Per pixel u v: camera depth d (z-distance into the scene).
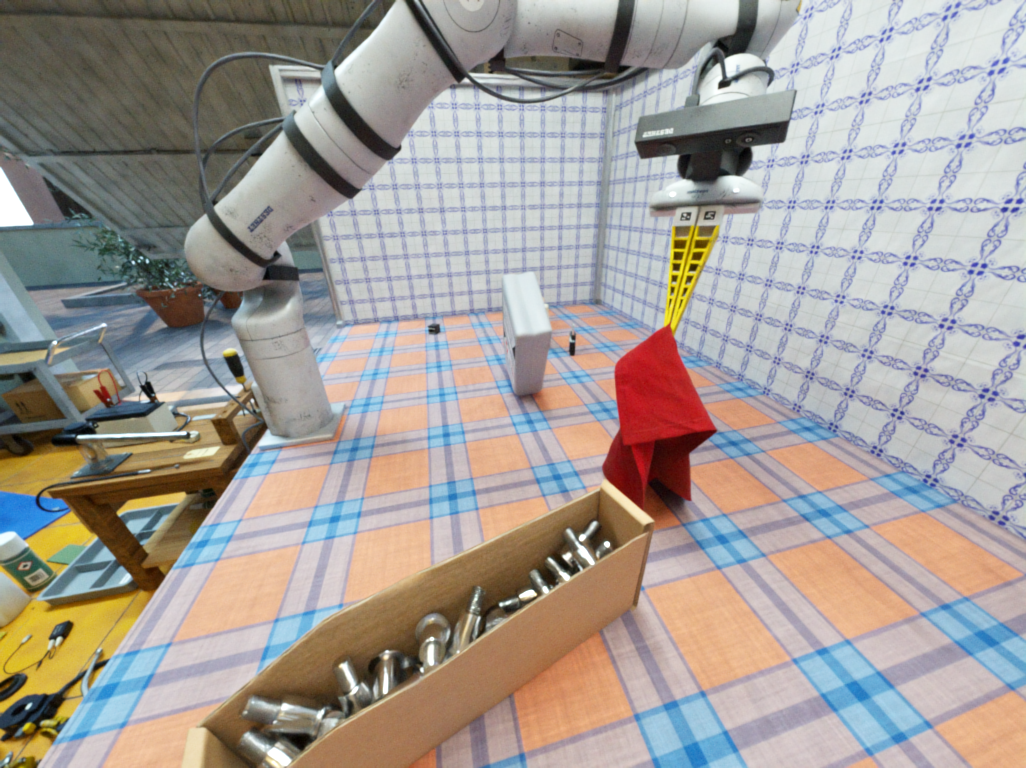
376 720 0.194
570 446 0.564
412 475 0.513
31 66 1.592
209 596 0.358
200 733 0.204
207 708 0.276
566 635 0.285
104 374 1.855
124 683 0.292
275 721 0.214
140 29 1.524
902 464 0.493
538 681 0.288
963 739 0.248
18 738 0.775
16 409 1.676
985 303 0.397
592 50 0.394
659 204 0.388
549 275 1.273
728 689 0.279
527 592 0.309
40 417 1.718
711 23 0.365
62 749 0.255
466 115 1.007
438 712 0.228
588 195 1.182
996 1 0.359
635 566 0.300
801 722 0.260
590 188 1.174
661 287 0.969
